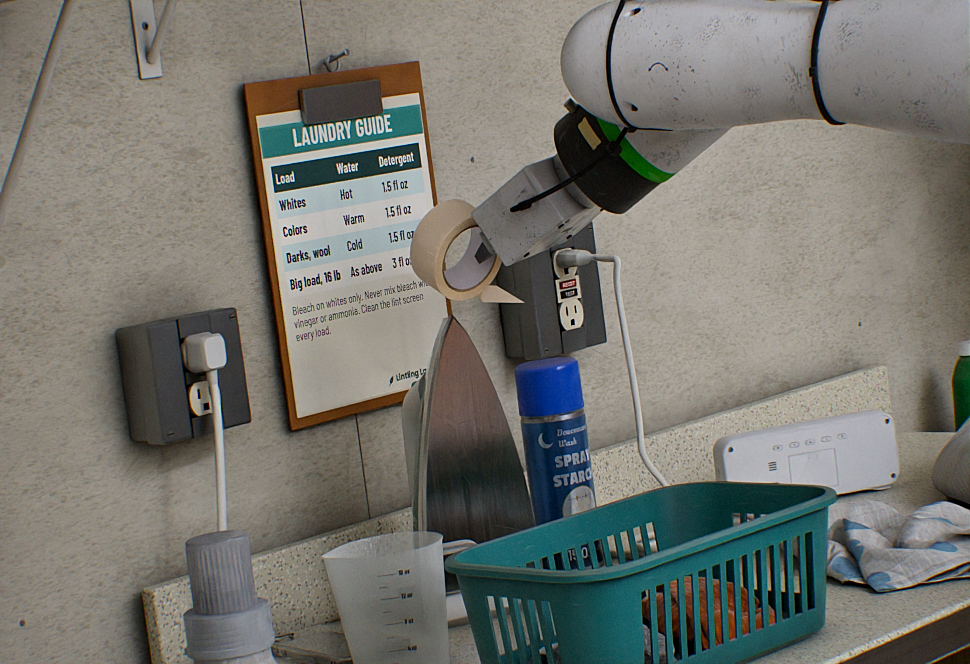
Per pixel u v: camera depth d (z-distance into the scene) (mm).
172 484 2218
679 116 1972
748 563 1916
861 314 2938
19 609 2101
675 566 1858
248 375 2282
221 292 2262
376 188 2379
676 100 1959
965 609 2032
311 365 2316
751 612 1923
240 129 2282
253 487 2283
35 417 2117
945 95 1818
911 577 2112
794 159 2856
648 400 2669
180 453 2225
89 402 2157
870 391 2891
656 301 2682
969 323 3094
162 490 2210
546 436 2349
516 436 2526
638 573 1830
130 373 2168
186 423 2163
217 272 2259
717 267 2755
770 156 2825
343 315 2346
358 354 2358
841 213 2915
